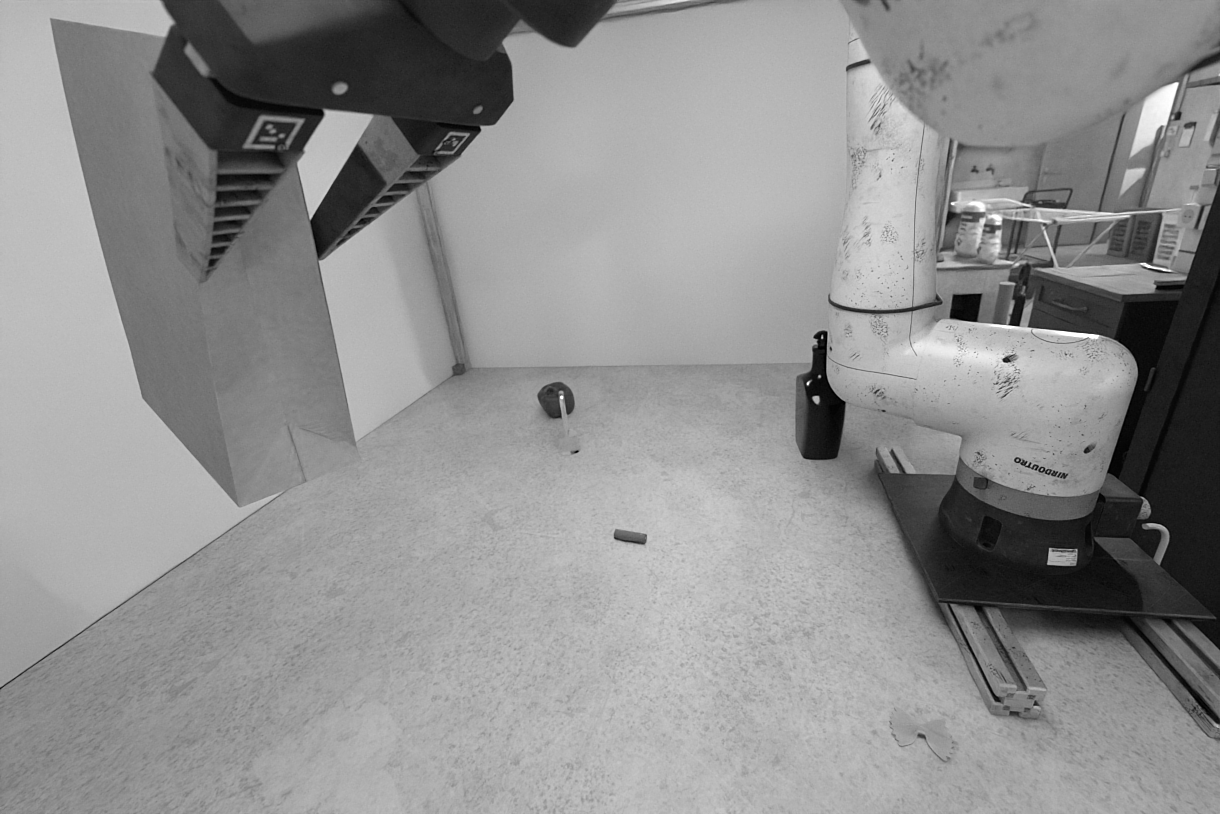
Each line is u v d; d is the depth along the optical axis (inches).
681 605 23.83
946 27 5.15
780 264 49.29
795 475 33.32
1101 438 19.40
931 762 16.76
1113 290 70.43
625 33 43.94
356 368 43.54
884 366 23.58
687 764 17.30
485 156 50.13
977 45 5.03
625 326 54.63
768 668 20.43
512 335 57.45
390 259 47.86
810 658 20.70
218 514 31.96
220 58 6.25
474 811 16.48
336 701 20.58
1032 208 165.04
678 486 33.20
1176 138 234.89
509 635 22.99
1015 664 18.11
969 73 5.23
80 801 17.75
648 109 45.96
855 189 22.02
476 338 58.42
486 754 18.15
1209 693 16.75
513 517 31.44
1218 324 41.54
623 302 53.61
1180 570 45.36
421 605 25.15
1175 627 19.13
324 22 6.46
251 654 23.15
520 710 19.60
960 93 5.43
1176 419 45.56
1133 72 4.62
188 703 21.04
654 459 36.72
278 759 18.57
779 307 50.95
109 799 17.73
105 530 26.26
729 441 38.34
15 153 23.05
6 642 22.70
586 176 49.21
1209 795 15.32
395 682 21.19
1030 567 21.57
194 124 7.04
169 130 7.58
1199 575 43.53
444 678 21.18
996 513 22.02
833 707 18.74
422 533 30.65
